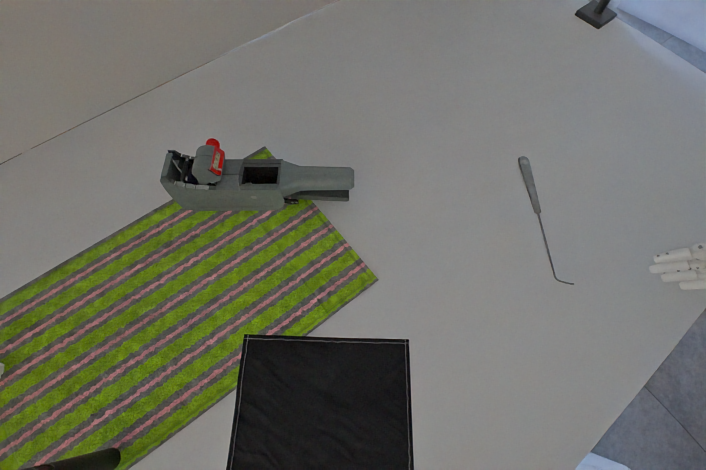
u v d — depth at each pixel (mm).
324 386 399
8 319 424
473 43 648
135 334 418
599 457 707
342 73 611
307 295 440
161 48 552
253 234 475
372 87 597
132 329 421
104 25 480
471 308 439
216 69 613
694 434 992
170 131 554
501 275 458
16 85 466
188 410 385
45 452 366
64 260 461
